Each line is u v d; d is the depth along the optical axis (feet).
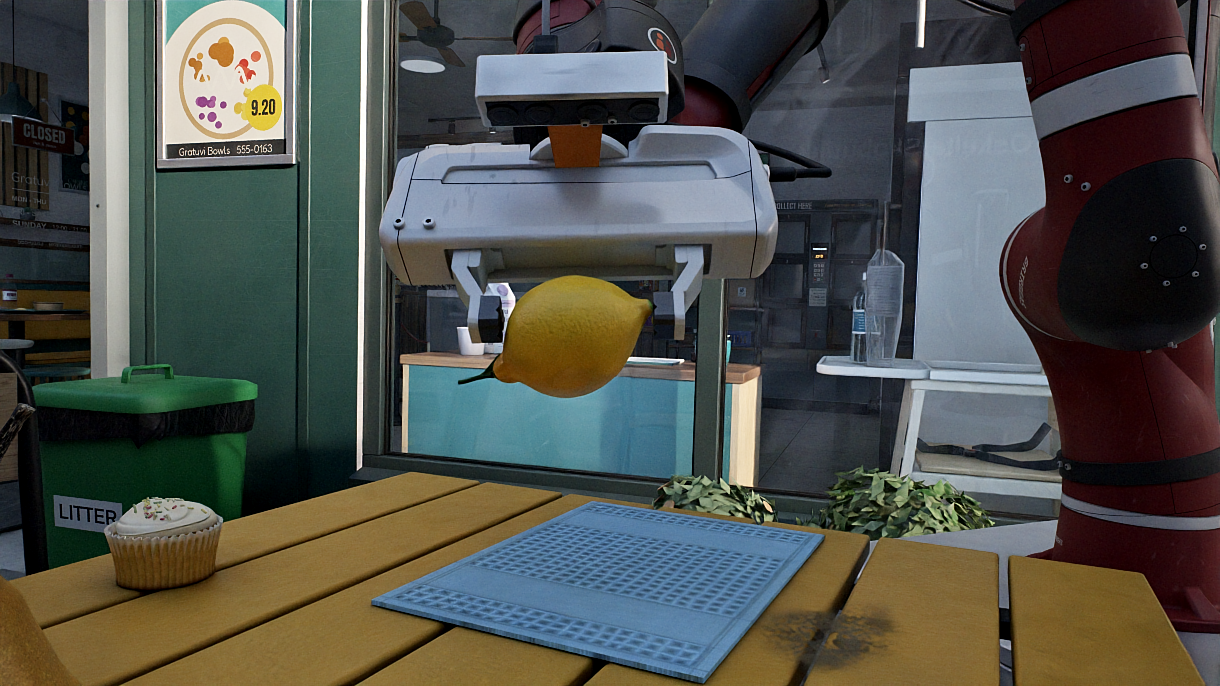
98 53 6.950
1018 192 7.916
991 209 7.999
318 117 6.516
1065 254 2.084
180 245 7.029
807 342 22.998
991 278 8.024
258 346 6.803
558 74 1.262
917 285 8.329
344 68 6.418
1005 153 7.939
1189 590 2.444
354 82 6.394
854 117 23.835
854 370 6.441
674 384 6.096
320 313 6.587
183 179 6.988
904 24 10.074
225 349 6.917
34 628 0.700
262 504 6.857
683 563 1.701
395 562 1.701
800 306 23.014
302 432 6.669
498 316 1.270
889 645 1.341
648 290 34.344
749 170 1.387
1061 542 2.711
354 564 1.671
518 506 2.178
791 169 1.477
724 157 1.419
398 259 1.363
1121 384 2.547
